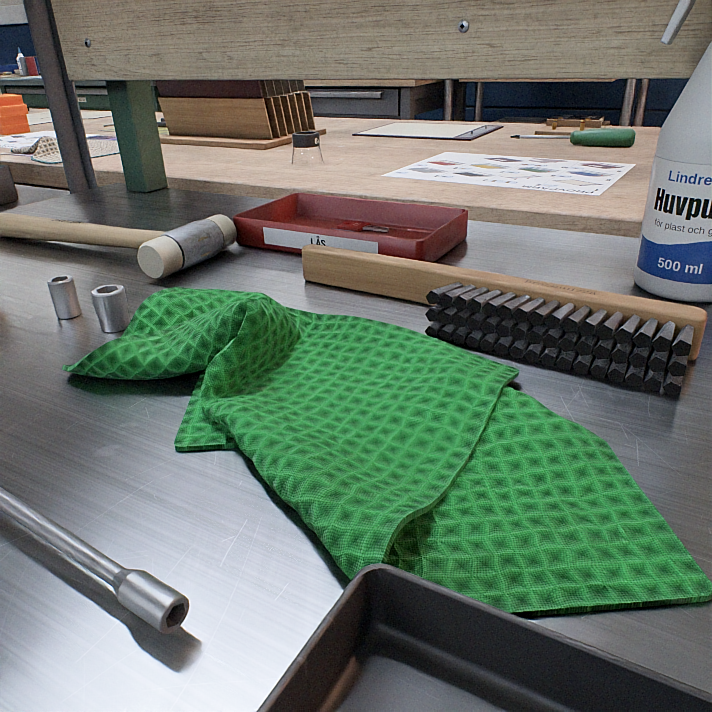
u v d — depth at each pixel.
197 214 0.709
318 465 0.253
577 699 0.170
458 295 0.388
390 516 0.221
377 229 0.605
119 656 0.198
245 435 0.279
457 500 0.255
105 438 0.309
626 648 0.195
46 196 0.918
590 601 0.207
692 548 0.231
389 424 0.296
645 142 1.041
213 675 0.191
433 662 0.189
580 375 0.349
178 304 0.385
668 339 0.317
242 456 0.292
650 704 0.158
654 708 0.158
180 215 0.707
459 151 1.026
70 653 0.200
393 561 0.226
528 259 0.529
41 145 1.103
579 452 0.275
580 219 0.657
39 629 0.209
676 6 0.430
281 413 0.300
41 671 0.195
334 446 0.277
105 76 0.721
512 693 0.179
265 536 0.244
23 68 4.251
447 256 0.544
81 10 0.698
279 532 0.246
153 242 0.499
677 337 0.331
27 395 0.351
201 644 0.201
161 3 0.641
